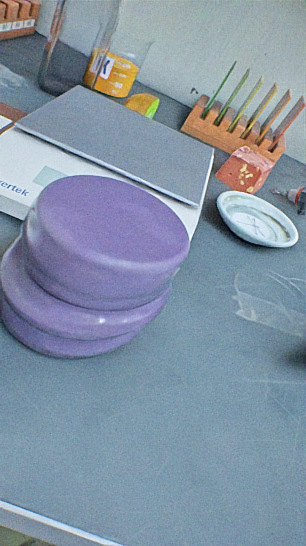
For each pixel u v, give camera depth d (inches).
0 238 11.28
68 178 8.18
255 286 14.52
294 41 23.37
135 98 18.79
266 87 25.30
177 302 12.23
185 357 10.74
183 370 10.39
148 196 8.91
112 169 12.99
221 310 12.77
